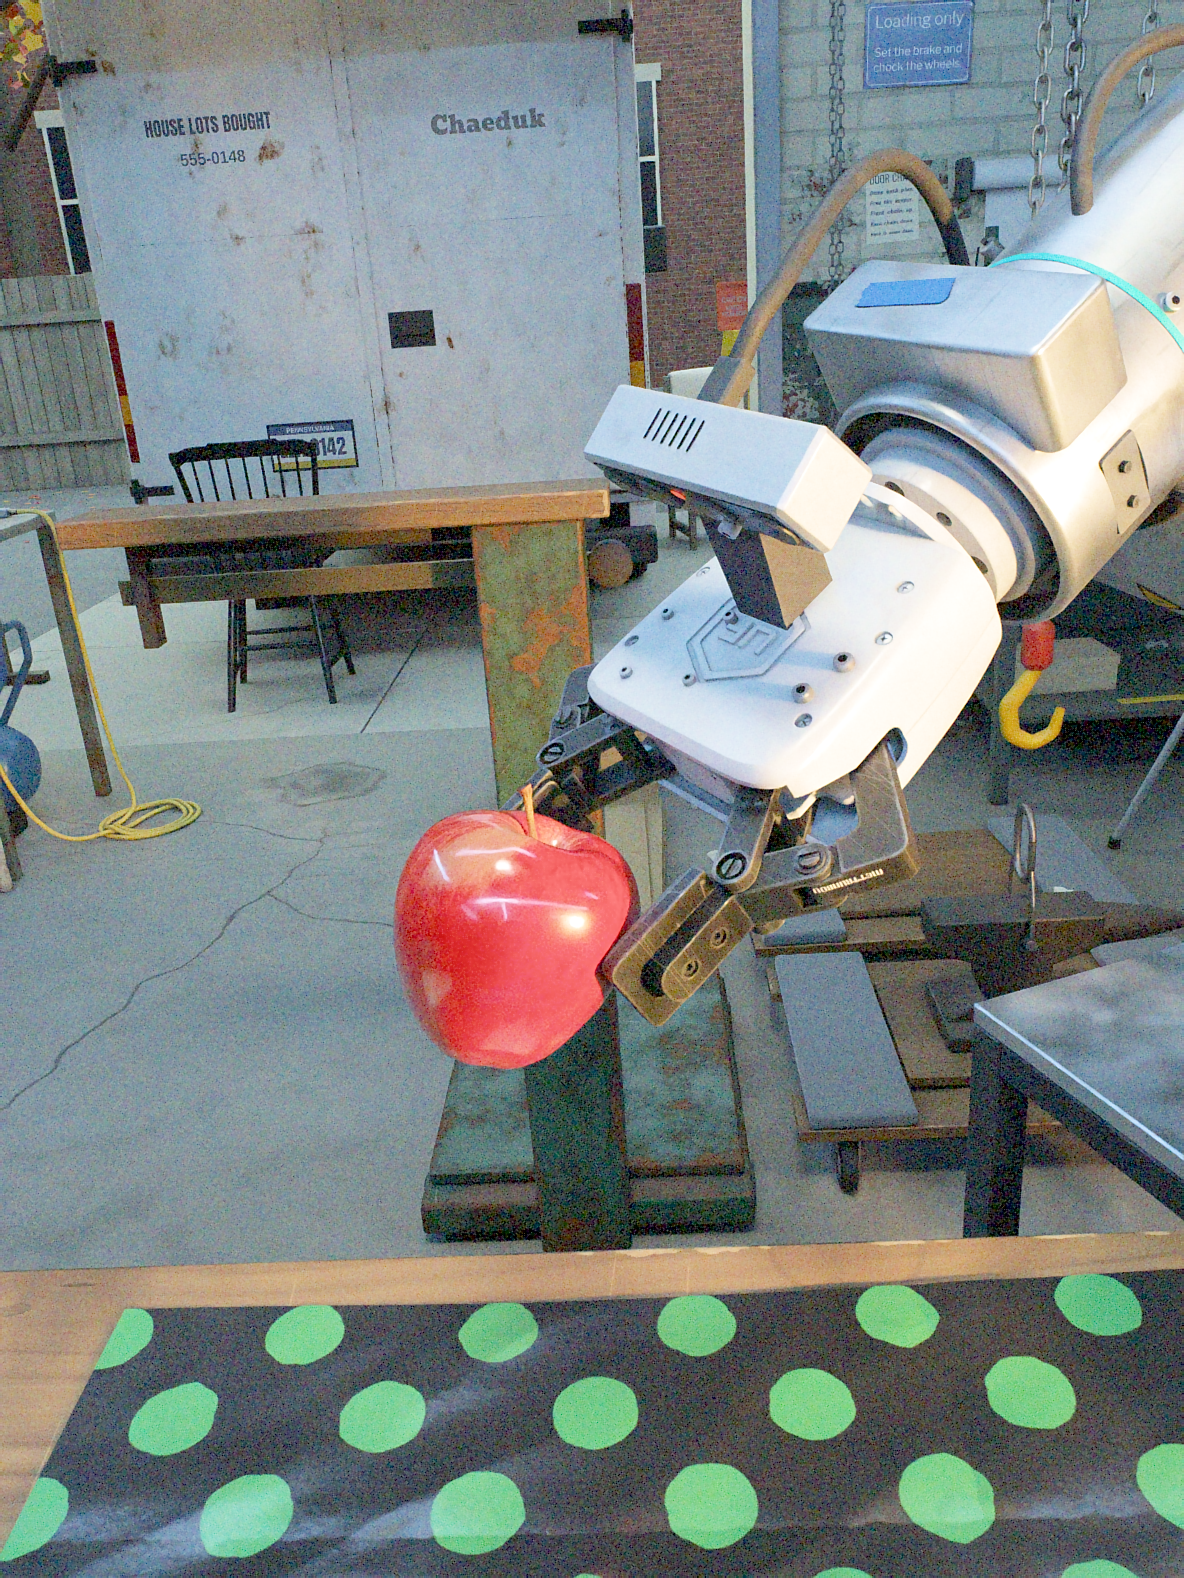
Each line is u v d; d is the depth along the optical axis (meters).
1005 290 0.369
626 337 4.412
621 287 4.351
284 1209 1.842
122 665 5.004
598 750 0.415
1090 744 3.447
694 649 0.394
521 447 4.555
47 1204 1.888
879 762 0.359
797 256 0.363
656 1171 1.731
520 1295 0.472
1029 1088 0.872
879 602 0.369
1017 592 0.419
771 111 3.009
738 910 0.355
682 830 3.070
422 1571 0.368
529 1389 0.428
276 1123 2.044
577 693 0.446
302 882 2.928
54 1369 0.452
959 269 0.388
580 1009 0.356
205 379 4.496
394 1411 0.424
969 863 2.484
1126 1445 0.392
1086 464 0.377
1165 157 0.402
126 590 1.462
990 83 3.056
